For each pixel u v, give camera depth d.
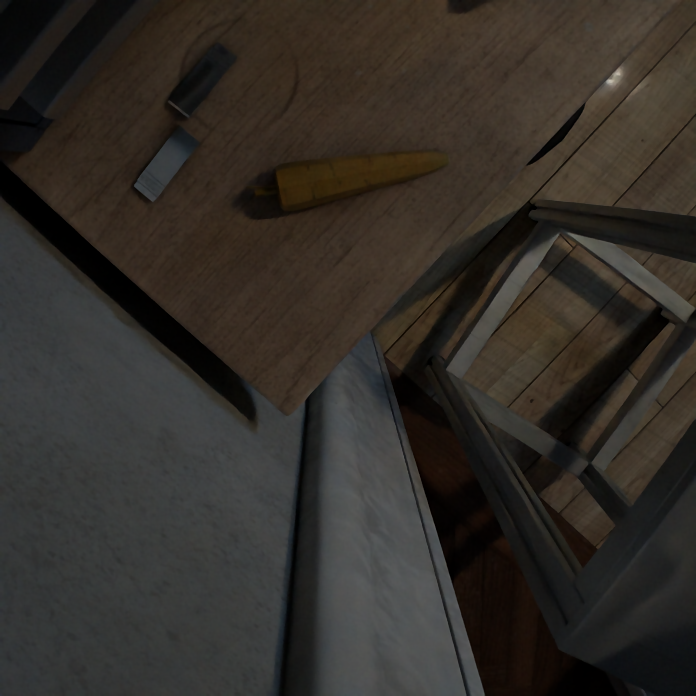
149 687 0.245
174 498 0.378
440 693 0.382
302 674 0.305
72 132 0.481
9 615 0.220
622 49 0.476
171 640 0.279
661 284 1.269
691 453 0.535
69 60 0.365
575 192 1.365
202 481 0.420
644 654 0.548
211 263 0.506
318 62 0.475
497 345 1.432
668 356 1.302
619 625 0.540
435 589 0.502
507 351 1.435
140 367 0.483
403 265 0.510
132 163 0.488
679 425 1.484
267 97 0.480
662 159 1.351
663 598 0.536
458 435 1.041
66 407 0.364
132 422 0.411
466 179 0.497
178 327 0.615
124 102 0.478
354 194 0.484
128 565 0.299
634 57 1.302
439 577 0.535
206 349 0.626
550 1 0.467
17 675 0.201
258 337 0.519
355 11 0.468
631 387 1.460
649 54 1.301
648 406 1.324
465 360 1.293
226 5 0.464
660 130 1.338
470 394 1.207
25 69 0.306
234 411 0.557
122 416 0.407
